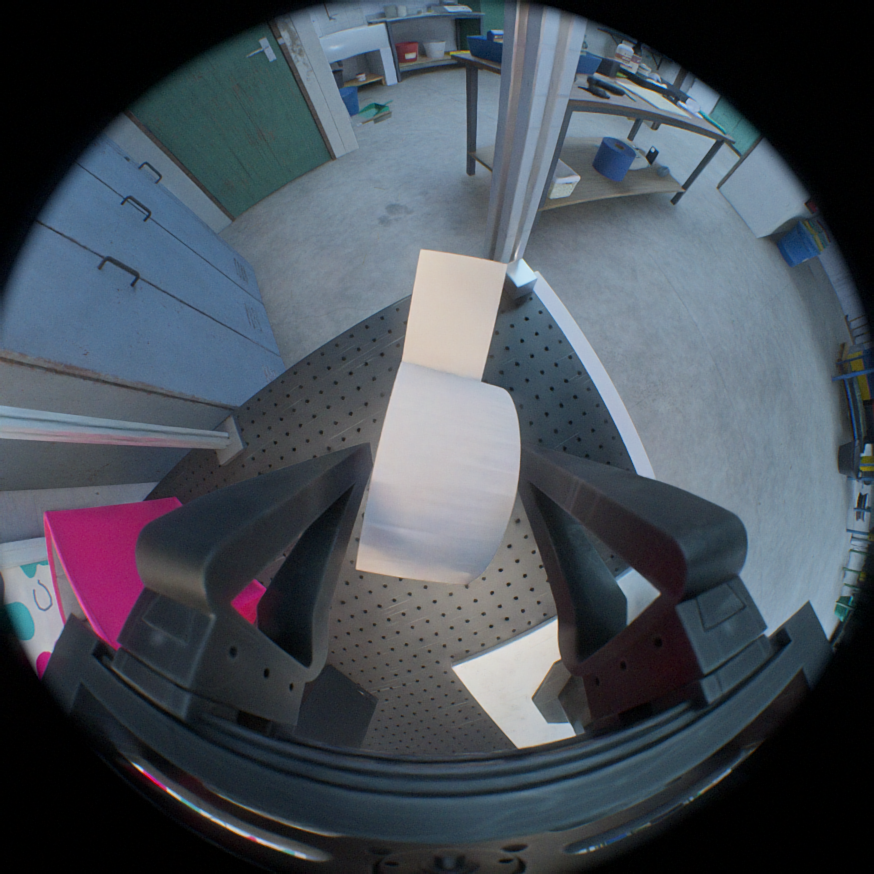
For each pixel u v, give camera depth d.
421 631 0.356
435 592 0.357
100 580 0.154
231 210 1.223
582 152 0.945
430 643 0.354
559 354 0.354
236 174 0.982
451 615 0.354
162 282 0.461
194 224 0.658
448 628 0.353
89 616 0.109
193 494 0.397
